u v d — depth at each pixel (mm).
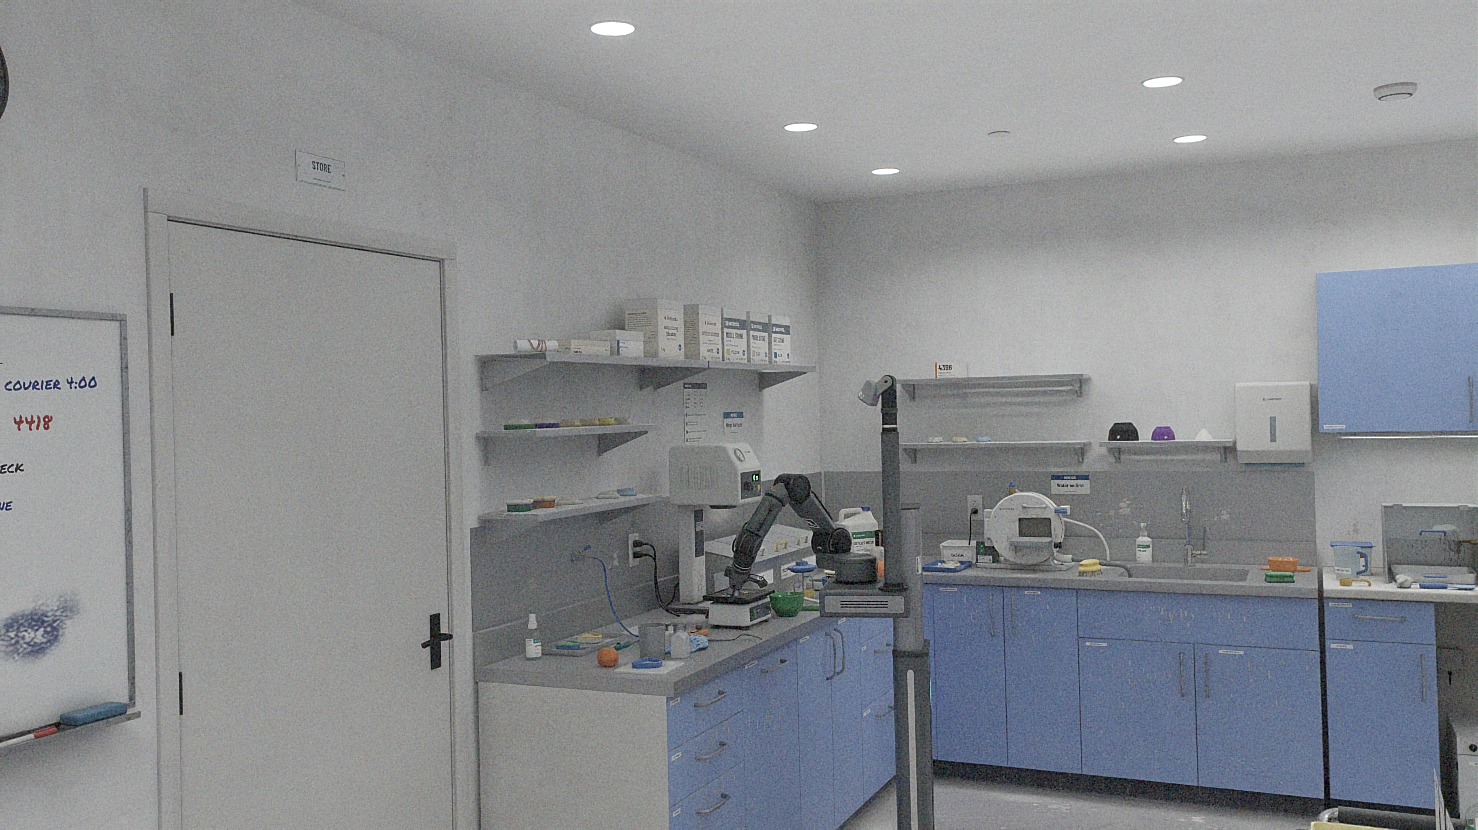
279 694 2999
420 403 3488
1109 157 5324
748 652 3860
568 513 3769
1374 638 4781
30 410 2424
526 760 3601
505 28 3330
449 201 3622
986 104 4312
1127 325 5710
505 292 3864
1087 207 5774
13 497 2390
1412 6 3370
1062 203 5820
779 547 5077
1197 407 5594
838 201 6262
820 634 4492
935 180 5757
